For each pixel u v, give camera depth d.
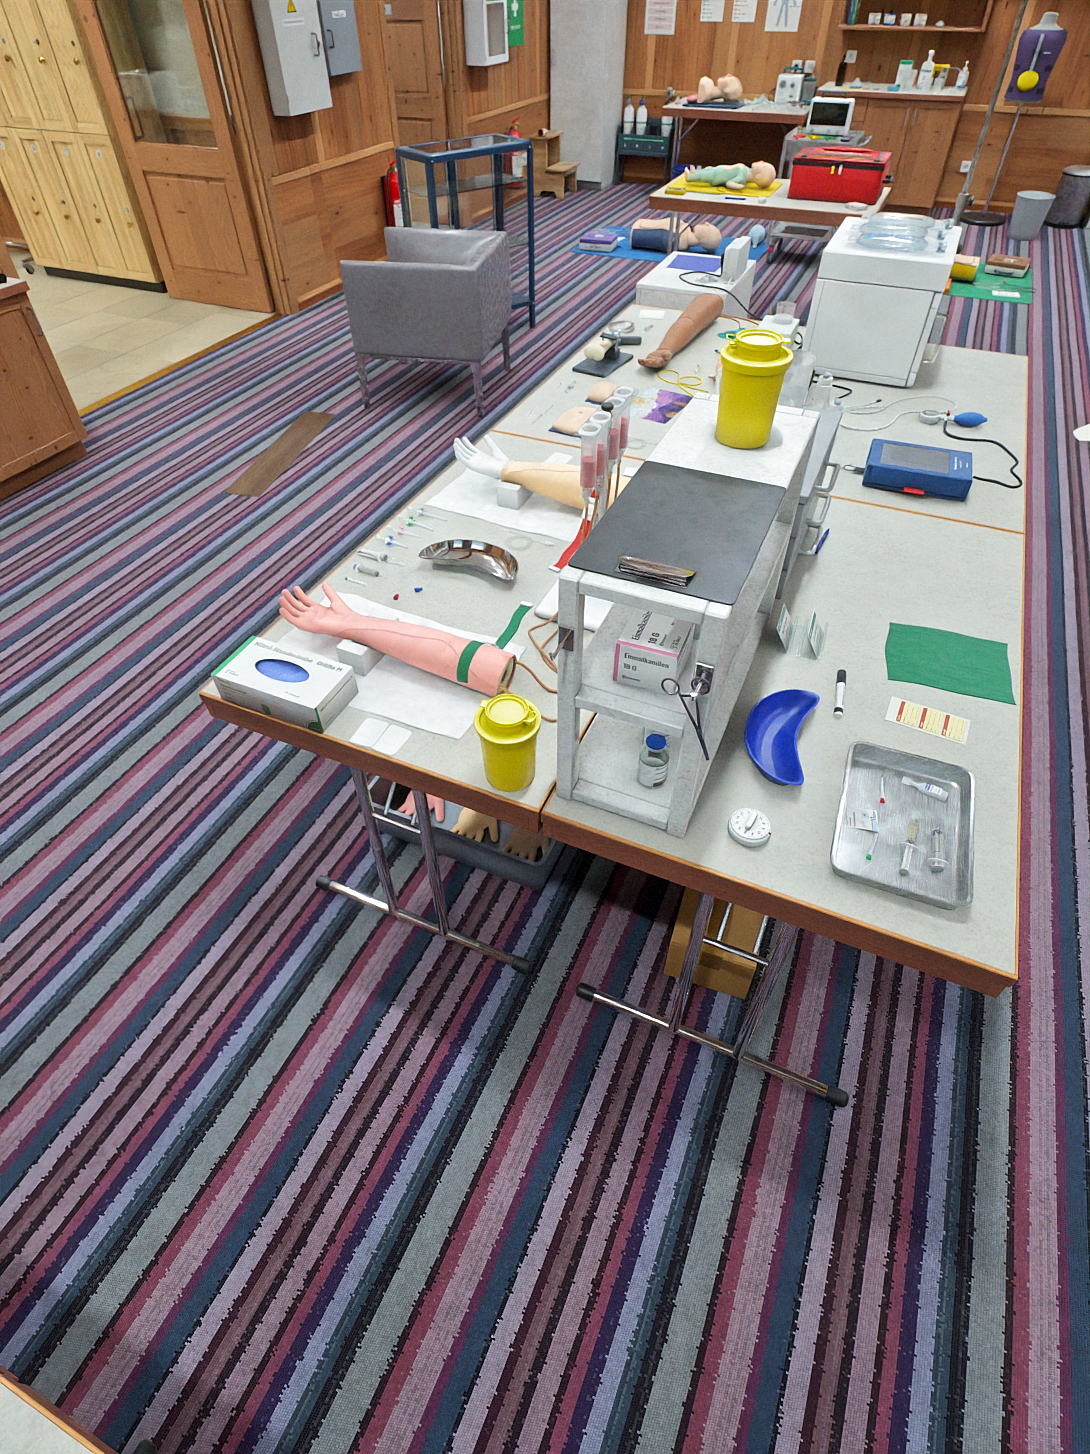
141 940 1.989
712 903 1.406
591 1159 1.622
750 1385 1.365
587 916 2.029
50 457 3.758
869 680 1.570
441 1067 1.758
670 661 1.133
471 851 2.086
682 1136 1.652
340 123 5.315
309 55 4.735
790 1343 1.406
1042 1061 1.756
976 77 6.803
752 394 1.224
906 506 2.055
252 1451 1.310
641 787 1.335
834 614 1.726
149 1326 1.430
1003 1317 1.430
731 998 1.868
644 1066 1.756
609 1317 1.434
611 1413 1.340
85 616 2.964
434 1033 1.813
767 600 1.660
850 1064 1.756
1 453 3.481
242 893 2.087
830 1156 1.623
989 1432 1.319
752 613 1.320
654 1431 1.323
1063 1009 1.842
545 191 8.091
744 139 7.760
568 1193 1.578
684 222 6.478
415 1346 1.406
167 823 2.255
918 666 1.597
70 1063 1.770
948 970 1.169
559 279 5.936
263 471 3.773
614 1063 1.761
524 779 1.353
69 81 4.938
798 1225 1.535
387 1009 1.855
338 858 2.165
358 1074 1.748
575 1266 1.490
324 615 1.618
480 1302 1.451
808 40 7.095
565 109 7.721
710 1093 1.713
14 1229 1.540
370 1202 1.569
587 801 1.333
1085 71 6.514
